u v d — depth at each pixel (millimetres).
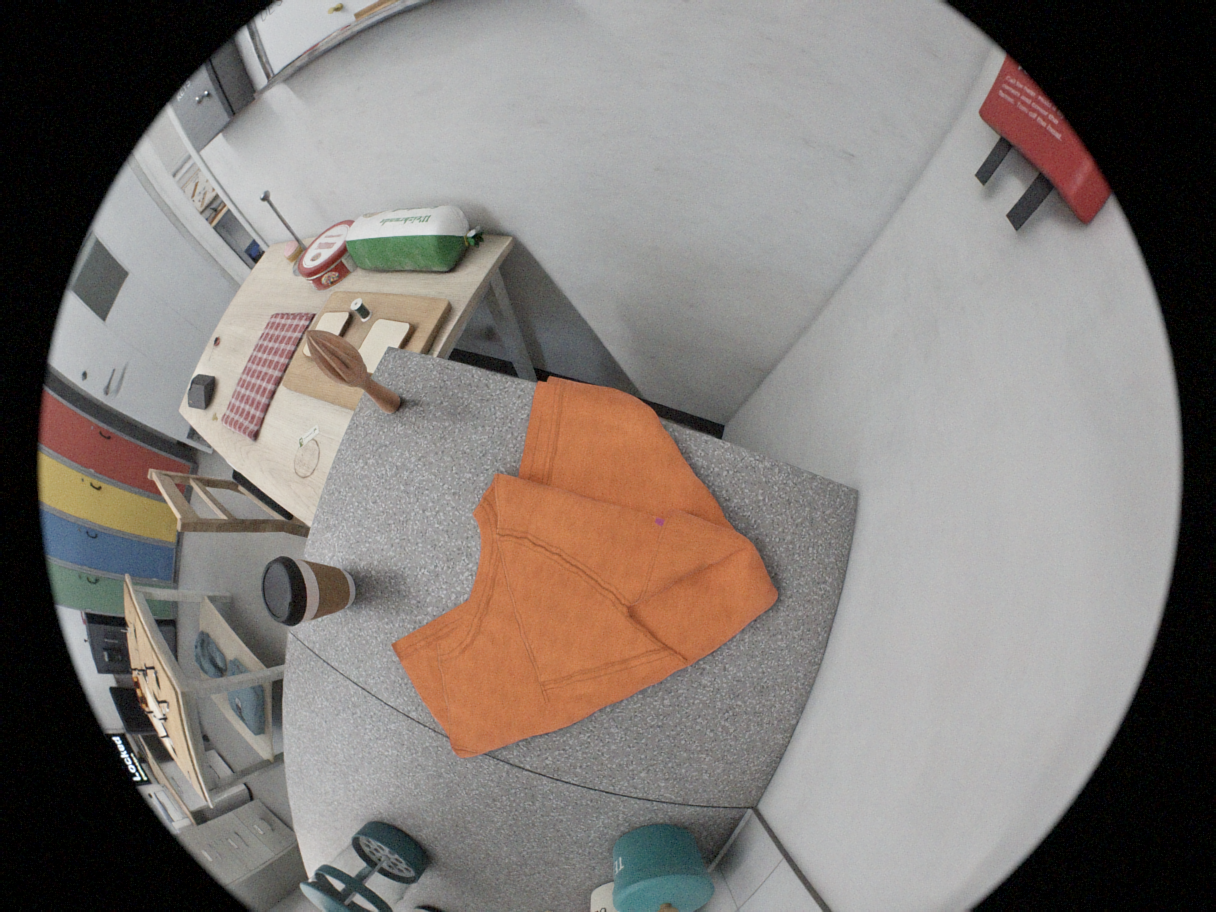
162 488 389
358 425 359
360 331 553
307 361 539
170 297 615
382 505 337
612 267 678
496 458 352
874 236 372
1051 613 72
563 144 409
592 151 415
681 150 376
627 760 277
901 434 295
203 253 735
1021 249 105
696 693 297
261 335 585
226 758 711
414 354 383
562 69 270
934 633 175
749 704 292
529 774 269
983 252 157
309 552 319
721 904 156
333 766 245
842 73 159
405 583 317
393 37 162
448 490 343
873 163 262
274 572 214
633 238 584
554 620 299
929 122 147
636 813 257
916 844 63
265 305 619
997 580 131
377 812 232
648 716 290
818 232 422
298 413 534
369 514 334
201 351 989
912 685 171
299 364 538
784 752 275
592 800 262
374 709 278
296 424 528
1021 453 131
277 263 667
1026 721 53
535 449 353
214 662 736
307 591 225
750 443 860
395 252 545
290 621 206
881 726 178
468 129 386
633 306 784
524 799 259
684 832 239
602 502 323
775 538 336
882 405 341
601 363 1093
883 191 293
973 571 157
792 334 678
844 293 483
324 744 254
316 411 535
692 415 1227
